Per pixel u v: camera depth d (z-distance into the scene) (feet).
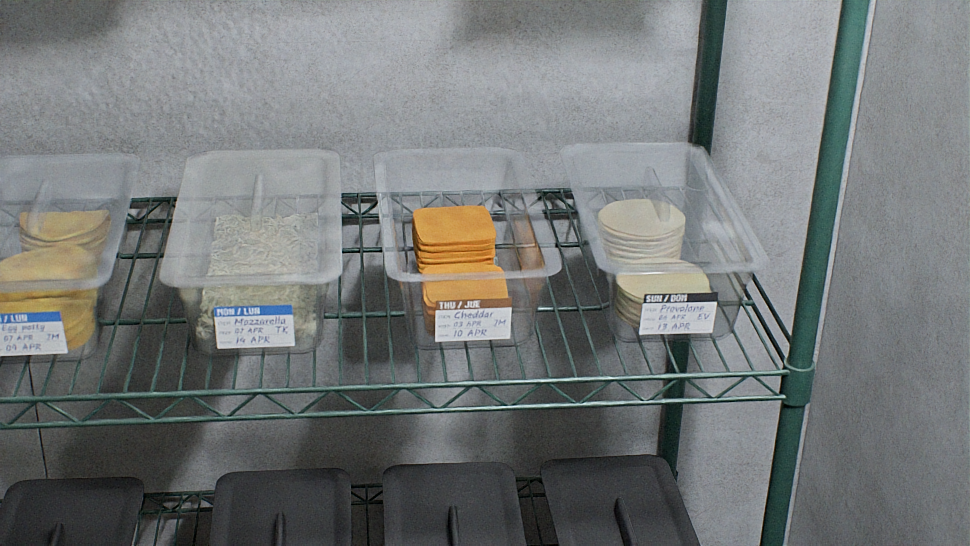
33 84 5.339
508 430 6.348
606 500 5.730
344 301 5.936
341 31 5.356
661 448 6.375
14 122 5.405
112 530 5.493
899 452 5.411
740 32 5.518
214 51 5.345
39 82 5.337
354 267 5.861
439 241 4.890
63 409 6.061
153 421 4.308
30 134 5.435
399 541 5.464
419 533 5.514
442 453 6.375
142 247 5.720
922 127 5.108
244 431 6.210
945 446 4.986
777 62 5.596
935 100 4.988
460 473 5.877
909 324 5.278
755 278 5.022
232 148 5.546
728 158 5.784
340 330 4.623
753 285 6.098
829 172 4.111
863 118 5.690
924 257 5.122
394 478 5.822
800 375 4.440
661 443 6.372
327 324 5.983
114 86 5.374
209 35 5.313
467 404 6.256
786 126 5.738
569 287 6.011
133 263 5.026
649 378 4.410
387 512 5.610
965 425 4.817
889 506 5.528
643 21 5.456
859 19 3.881
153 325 5.902
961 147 4.787
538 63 5.498
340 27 5.348
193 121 5.475
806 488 6.546
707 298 4.466
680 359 6.095
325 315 4.743
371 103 5.511
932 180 5.033
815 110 5.716
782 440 4.591
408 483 5.808
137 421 4.303
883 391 5.557
